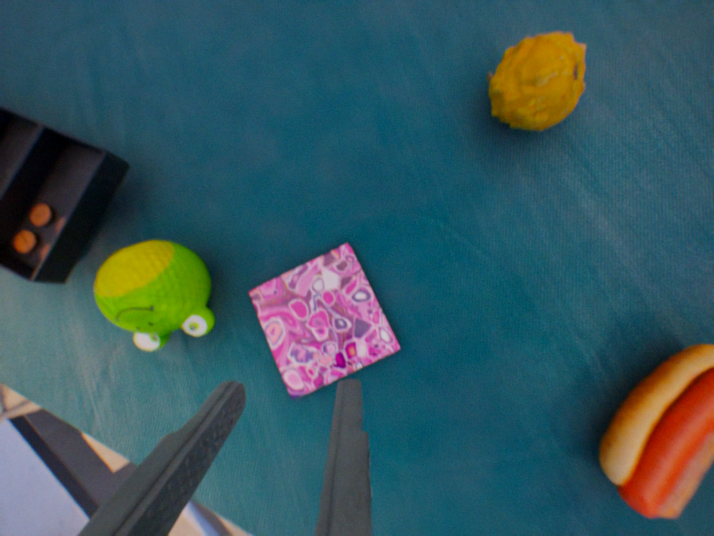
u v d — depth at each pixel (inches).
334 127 10.62
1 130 10.19
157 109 11.49
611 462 7.26
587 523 8.01
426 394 8.91
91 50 12.26
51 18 12.74
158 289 7.49
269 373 9.47
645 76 9.78
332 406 9.12
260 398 9.38
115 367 10.01
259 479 9.00
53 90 12.13
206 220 10.54
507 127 9.98
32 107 12.10
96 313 10.39
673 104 9.55
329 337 9.14
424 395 8.91
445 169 9.96
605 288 8.88
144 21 12.23
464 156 9.97
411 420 8.84
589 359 8.62
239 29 11.70
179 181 10.90
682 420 7.13
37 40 12.63
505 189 9.65
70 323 10.43
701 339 8.43
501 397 8.70
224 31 11.75
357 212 10.03
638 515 7.93
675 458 6.87
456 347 9.04
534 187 9.57
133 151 11.30
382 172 10.17
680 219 8.98
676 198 9.09
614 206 9.23
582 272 9.02
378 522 8.50
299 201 10.30
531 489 8.26
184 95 11.47
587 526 8.00
